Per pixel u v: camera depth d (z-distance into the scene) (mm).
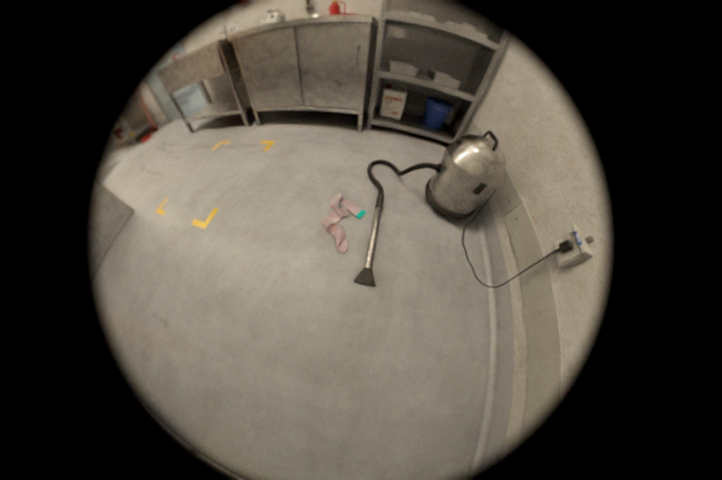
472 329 601
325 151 1164
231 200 902
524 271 473
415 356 556
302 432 402
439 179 773
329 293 670
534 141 478
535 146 476
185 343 504
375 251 774
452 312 641
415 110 1486
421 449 367
